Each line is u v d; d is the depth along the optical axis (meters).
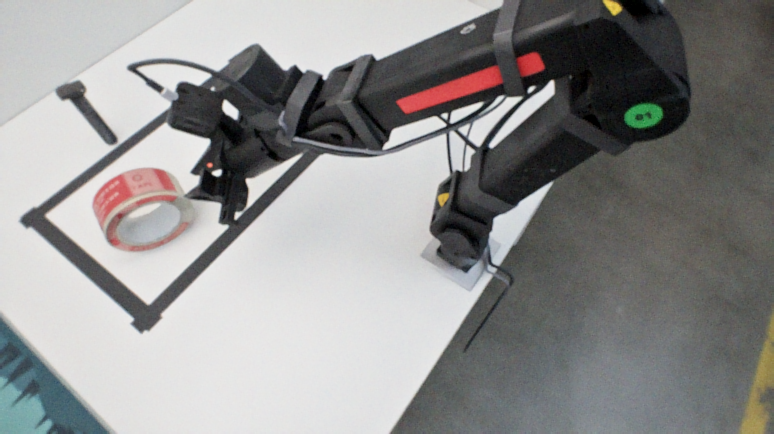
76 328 0.576
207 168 0.559
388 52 0.854
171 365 0.555
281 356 0.564
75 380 0.543
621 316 1.330
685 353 1.277
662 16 0.315
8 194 0.676
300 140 0.422
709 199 1.550
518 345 1.281
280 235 0.651
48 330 0.573
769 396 1.220
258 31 0.878
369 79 0.385
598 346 1.283
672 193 1.559
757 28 2.041
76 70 0.803
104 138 0.708
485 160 0.466
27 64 0.731
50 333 0.571
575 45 0.290
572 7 0.279
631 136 0.325
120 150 0.723
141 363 0.556
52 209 0.664
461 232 0.515
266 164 0.483
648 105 0.297
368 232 0.656
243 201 0.503
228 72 0.421
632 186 1.571
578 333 1.301
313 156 0.724
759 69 1.898
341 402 0.538
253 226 0.657
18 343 0.563
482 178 0.455
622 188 1.565
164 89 0.418
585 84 0.347
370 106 0.384
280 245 0.643
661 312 1.338
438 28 0.893
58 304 0.591
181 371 0.552
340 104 0.381
